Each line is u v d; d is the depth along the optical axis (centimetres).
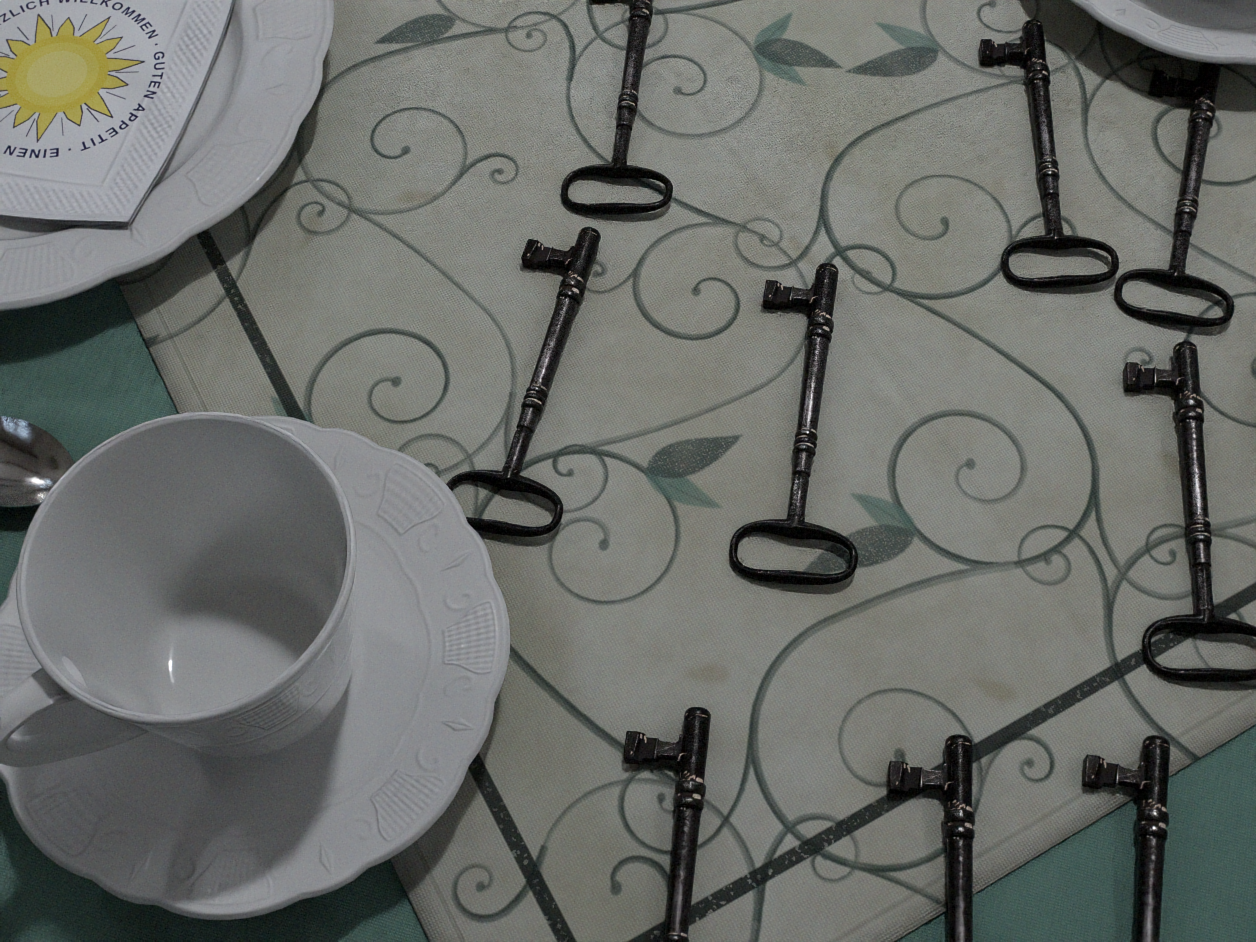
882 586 43.1
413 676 40.7
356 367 46.4
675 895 38.5
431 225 48.9
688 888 38.6
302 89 48.9
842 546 43.7
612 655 42.1
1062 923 38.9
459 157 50.1
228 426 36.6
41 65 50.8
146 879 37.4
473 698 39.5
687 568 43.4
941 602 42.9
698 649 42.2
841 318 47.3
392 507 42.4
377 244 48.5
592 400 45.9
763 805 40.2
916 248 48.5
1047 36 52.6
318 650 33.7
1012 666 42.0
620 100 50.5
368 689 40.9
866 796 40.3
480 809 40.2
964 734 41.1
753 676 41.9
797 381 46.2
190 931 38.8
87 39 51.4
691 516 44.1
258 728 35.7
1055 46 52.4
